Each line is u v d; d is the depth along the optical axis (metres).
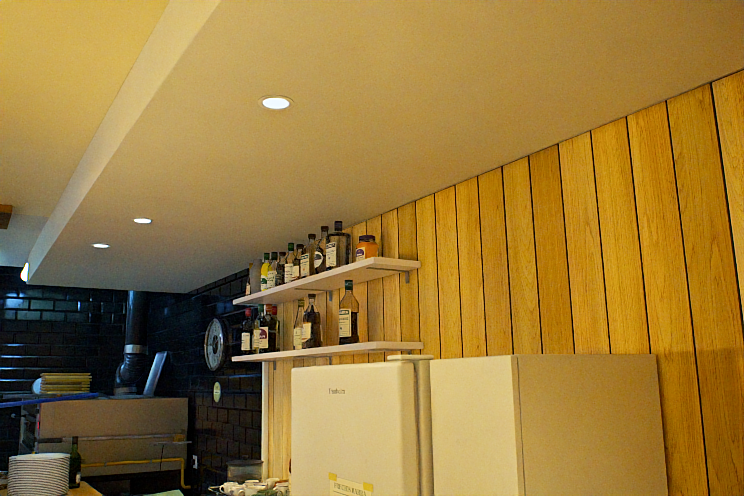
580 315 1.840
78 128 2.301
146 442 4.496
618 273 1.744
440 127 1.832
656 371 1.594
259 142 1.918
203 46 1.359
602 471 1.426
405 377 1.535
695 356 1.538
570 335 1.863
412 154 2.049
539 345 1.961
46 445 4.155
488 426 1.375
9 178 2.835
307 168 2.164
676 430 1.559
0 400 5.387
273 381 3.558
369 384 1.626
